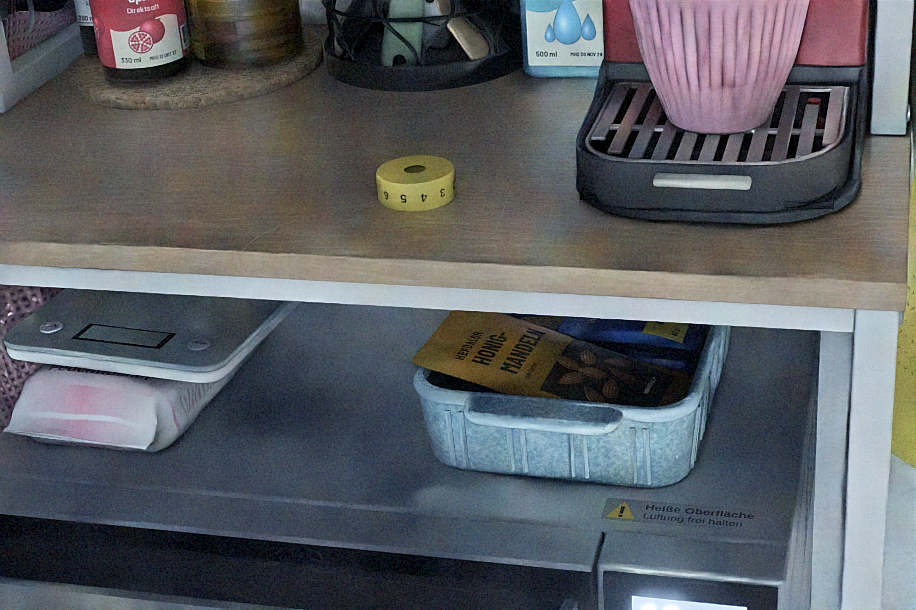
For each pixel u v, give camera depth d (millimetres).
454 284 792
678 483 925
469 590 887
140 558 940
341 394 1048
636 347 1000
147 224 856
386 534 898
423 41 1092
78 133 998
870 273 743
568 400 905
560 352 960
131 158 950
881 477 783
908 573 1295
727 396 1011
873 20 972
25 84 1067
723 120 806
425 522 906
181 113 1019
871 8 937
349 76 1043
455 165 904
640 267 766
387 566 895
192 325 1012
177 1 1036
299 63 1068
